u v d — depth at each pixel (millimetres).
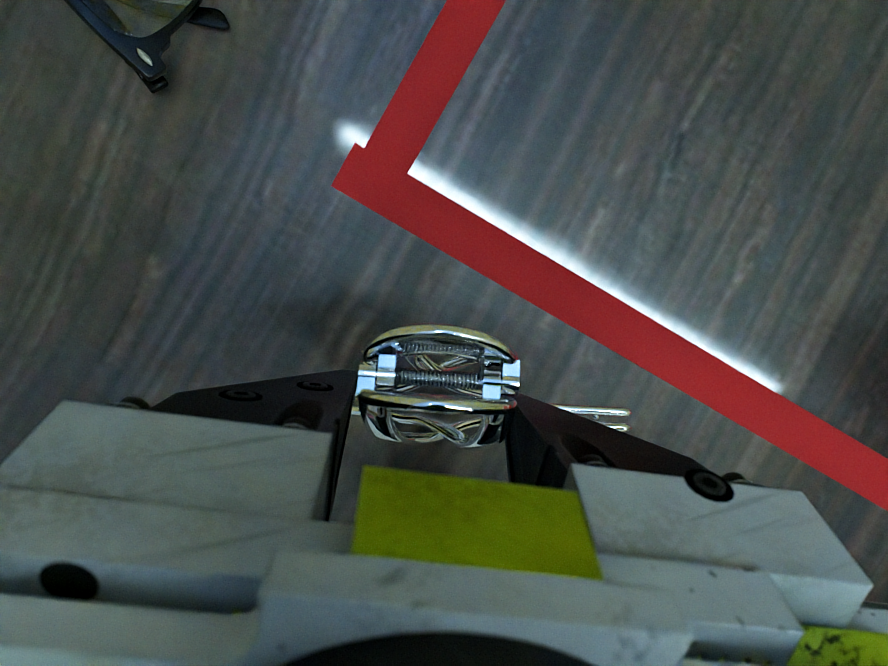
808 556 95
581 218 247
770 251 253
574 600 66
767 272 254
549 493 80
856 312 258
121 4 230
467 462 257
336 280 246
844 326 258
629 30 240
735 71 244
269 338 247
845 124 248
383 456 255
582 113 243
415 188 243
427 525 72
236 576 73
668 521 96
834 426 263
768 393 260
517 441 147
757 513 102
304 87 236
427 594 63
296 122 238
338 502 256
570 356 254
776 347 258
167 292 243
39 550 72
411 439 152
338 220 243
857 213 253
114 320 243
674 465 120
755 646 81
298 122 238
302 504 86
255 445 96
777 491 108
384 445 254
